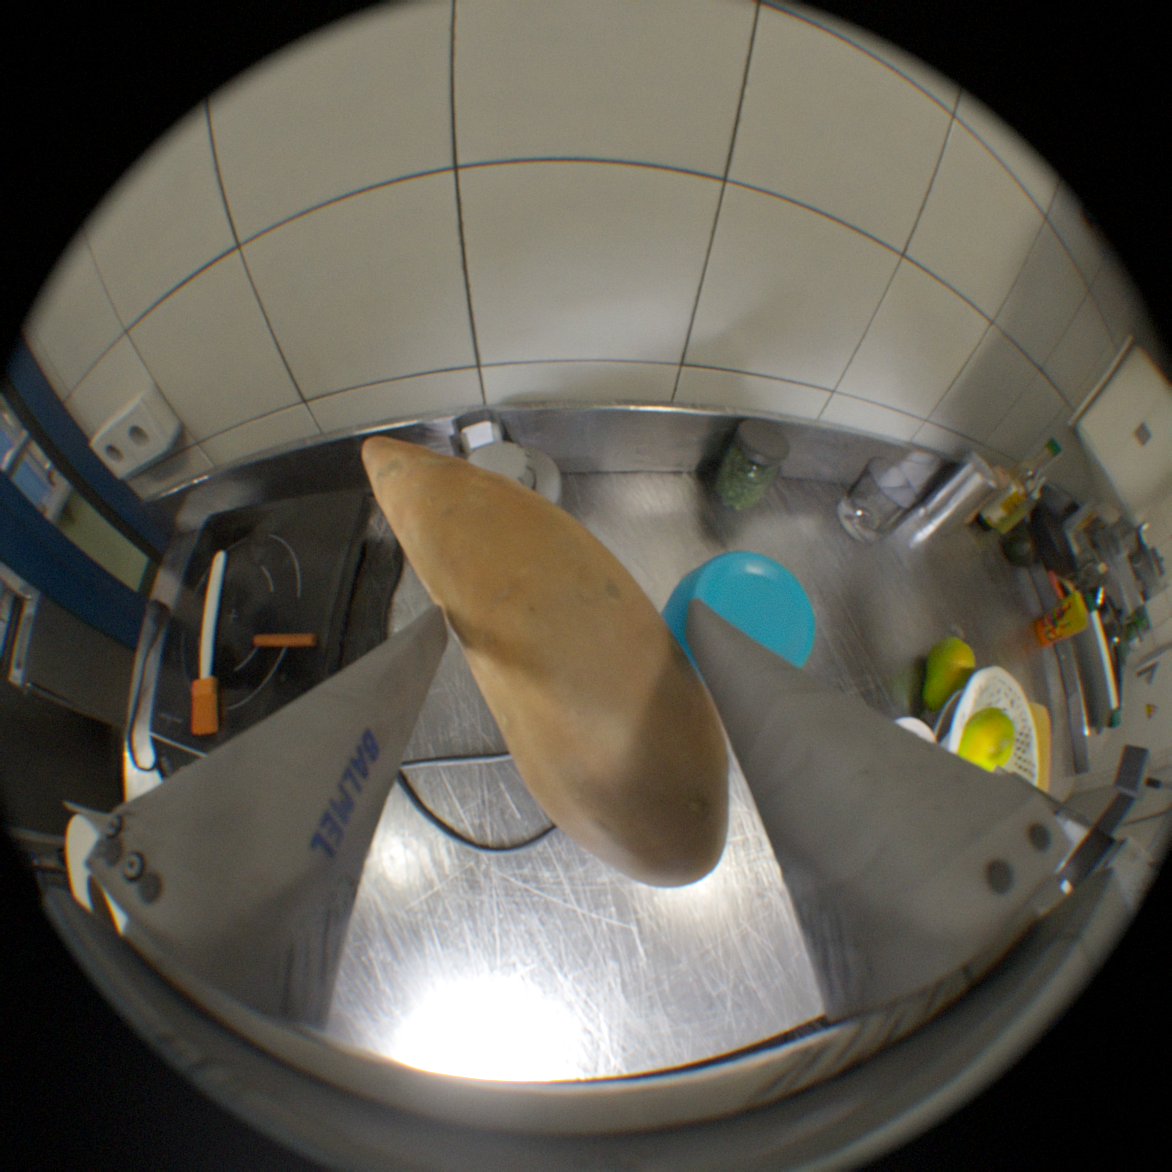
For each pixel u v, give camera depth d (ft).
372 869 0.835
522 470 0.691
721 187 0.536
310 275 0.597
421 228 0.590
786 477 1.570
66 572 1.228
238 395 0.842
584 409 1.192
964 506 1.344
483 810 0.958
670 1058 0.573
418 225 0.580
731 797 1.006
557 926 0.819
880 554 1.434
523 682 0.286
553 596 0.293
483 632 0.297
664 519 1.409
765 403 1.253
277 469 1.146
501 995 0.690
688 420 1.259
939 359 0.903
